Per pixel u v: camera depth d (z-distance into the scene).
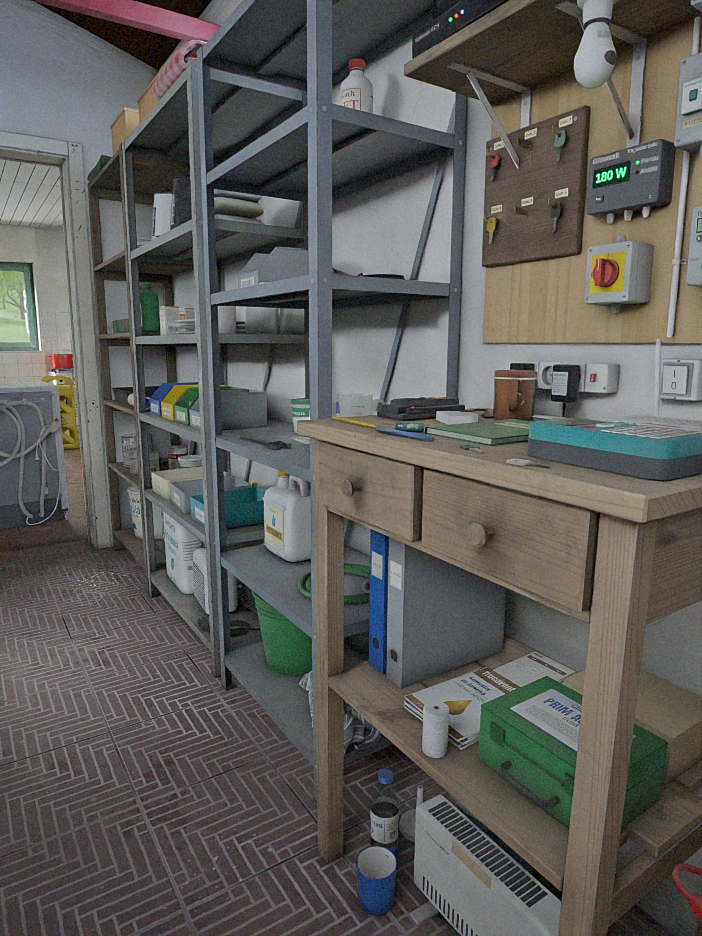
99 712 1.864
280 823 1.431
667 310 1.030
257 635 2.145
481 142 1.353
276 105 2.002
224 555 1.909
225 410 2.044
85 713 1.858
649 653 1.137
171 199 2.340
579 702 0.965
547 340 1.247
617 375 1.128
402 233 1.619
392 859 1.232
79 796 1.510
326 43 1.161
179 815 1.453
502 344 1.366
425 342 1.587
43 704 1.902
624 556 0.631
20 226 6.871
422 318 1.587
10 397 3.629
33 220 6.612
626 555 0.629
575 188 1.133
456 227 1.412
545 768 0.858
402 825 1.409
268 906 1.213
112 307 3.218
